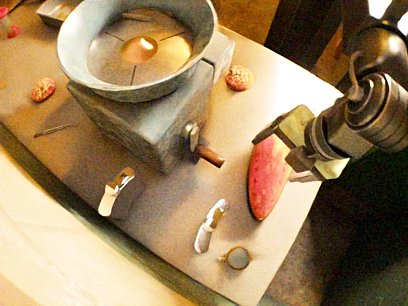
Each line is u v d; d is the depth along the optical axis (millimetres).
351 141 245
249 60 618
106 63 354
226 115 561
